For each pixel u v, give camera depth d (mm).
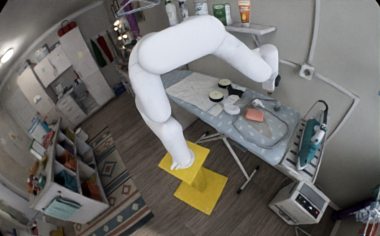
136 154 1697
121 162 1638
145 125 2060
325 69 388
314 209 469
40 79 1407
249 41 659
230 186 1199
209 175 1318
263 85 514
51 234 587
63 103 2014
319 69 419
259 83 813
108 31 2334
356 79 245
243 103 686
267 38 557
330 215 584
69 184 827
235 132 571
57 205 554
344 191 480
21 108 1284
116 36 2550
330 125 502
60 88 2107
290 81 613
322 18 242
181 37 201
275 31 492
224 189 1192
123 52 2278
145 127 2028
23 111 1365
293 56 505
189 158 638
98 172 1567
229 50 311
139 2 1066
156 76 320
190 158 651
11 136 905
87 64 2088
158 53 206
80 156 1677
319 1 188
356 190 348
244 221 926
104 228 992
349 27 144
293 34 425
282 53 548
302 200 549
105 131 2178
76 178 948
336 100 407
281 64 596
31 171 580
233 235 857
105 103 2899
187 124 1817
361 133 298
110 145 1903
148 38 193
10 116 975
